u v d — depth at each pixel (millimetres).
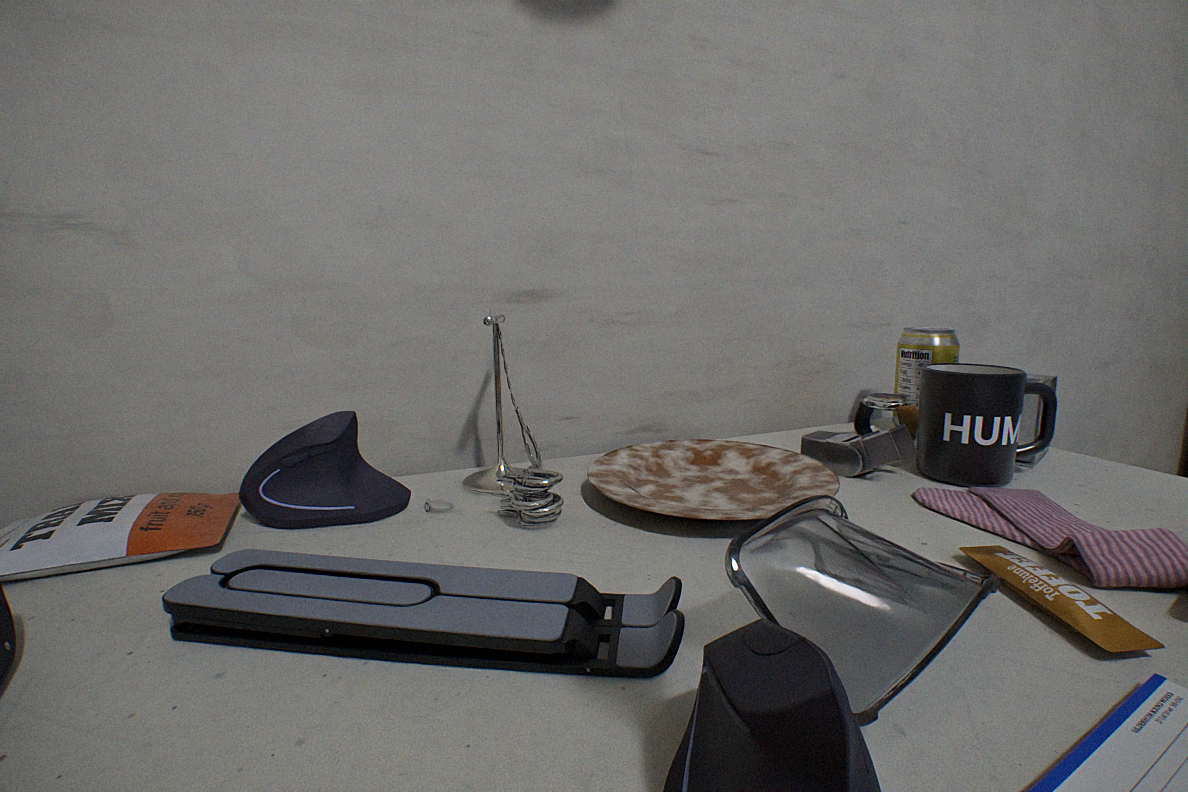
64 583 297
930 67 695
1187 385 1080
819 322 680
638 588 299
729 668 142
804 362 680
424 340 513
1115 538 283
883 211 696
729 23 581
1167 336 1019
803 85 626
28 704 202
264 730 194
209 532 348
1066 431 922
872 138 674
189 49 414
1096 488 430
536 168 529
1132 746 168
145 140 412
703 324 620
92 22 389
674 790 158
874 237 695
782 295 654
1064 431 919
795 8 609
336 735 193
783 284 652
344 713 205
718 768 147
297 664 233
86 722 194
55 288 404
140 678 220
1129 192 905
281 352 470
